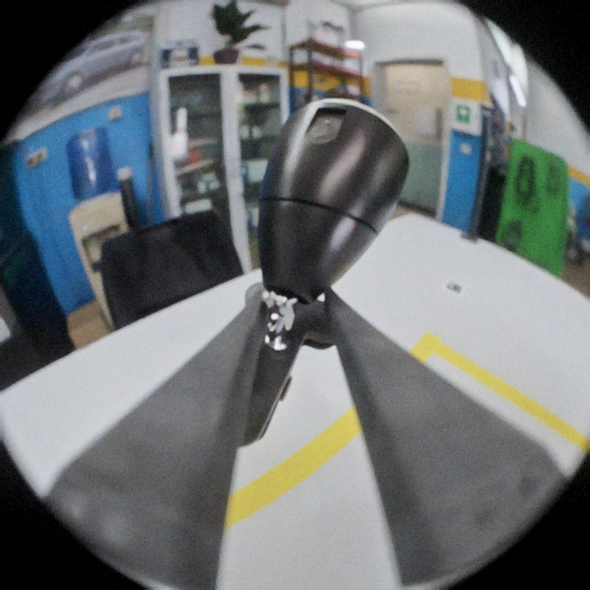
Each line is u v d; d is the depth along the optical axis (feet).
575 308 1.198
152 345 1.128
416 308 1.334
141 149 4.388
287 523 0.519
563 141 8.030
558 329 1.053
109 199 3.297
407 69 8.715
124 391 0.883
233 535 0.472
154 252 2.701
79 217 3.033
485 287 1.490
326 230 0.313
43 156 2.679
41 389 0.770
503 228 4.341
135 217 3.975
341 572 0.364
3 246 2.009
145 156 4.536
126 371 0.977
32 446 0.488
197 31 3.356
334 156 0.302
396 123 11.086
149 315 3.225
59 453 0.537
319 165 0.304
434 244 2.067
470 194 5.897
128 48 2.631
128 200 3.735
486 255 1.923
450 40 3.543
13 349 2.079
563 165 2.448
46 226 3.521
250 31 3.178
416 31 4.087
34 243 3.408
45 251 3.704
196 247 2.852
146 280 2.782
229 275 3.172
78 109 2.764
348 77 6.186
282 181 0.323
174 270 2.919
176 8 2.526
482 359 0.985
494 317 1.225
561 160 2.439
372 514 0.525
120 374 0.958
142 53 2.952
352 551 0.425
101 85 2.830
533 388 0.775
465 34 3.017
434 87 8.293
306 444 0.753
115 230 3.874
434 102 8.793
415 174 11.721
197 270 3.070
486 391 0.836
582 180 7.980
